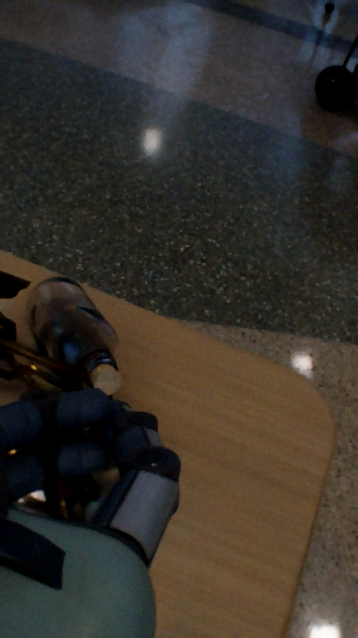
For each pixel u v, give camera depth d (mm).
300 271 1920
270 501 344
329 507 1351
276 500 345
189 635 285
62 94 2445
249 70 2967
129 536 178
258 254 1939
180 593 298
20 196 1925
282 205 2163
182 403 381
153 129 2372
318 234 2080
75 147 2181
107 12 3192
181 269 1820
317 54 3324
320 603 1190
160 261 1828
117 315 423
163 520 193
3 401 358
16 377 340
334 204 2236
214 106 2611
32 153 2106
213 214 2045
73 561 143
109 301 431
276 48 3262
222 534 325
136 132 2332
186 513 330
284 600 305
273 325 1727
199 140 2377
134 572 151
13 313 407
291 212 2143
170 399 382
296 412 393
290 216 2124
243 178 2240
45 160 2090
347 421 1533
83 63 2685
